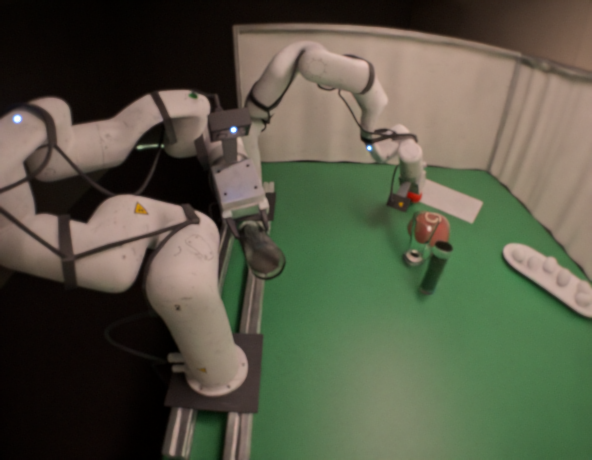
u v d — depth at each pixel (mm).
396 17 2713
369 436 510
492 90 1199
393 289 811
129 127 459
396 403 560
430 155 1435
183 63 3046
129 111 462
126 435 1080
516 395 542
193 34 2847
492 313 729
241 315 745
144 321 1577
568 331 656
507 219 1086
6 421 1020
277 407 562
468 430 498
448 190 1255
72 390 1210
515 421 496
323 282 835
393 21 2743
